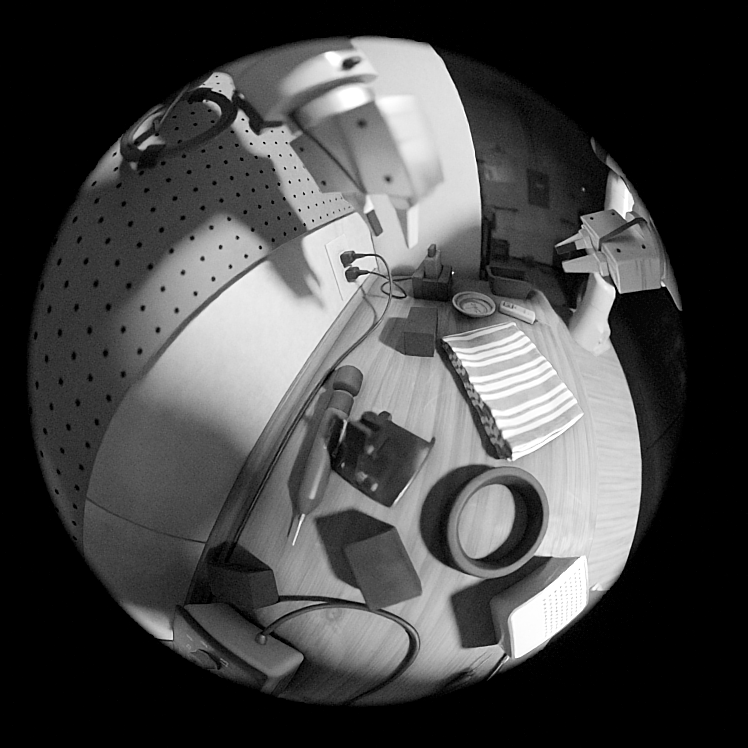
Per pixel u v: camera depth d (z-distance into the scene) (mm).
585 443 151
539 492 131
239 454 240
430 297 438
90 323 51
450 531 143
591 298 292
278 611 116
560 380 210
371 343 390
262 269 237
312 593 138
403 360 343
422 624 89
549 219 1558
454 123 178
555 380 215
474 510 170
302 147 99
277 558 173
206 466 190
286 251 267
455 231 420
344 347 401
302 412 314
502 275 406
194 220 117
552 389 212
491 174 1563
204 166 92
